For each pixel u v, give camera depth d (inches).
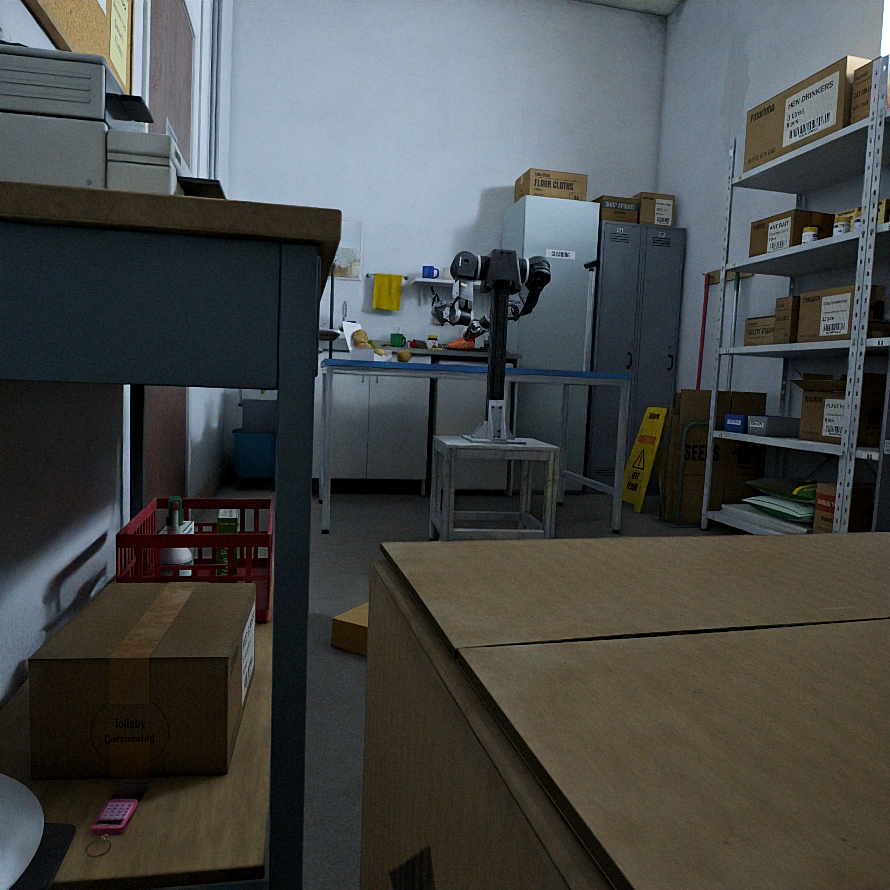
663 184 191.72
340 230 24.83
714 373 136.68
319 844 40.37
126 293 24.25
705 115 172.01
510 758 4.55
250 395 178.11
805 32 137.36
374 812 8.98
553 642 6.27
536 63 184.67
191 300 24.72
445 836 5.62
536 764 4.26
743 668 5.75
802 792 3.95
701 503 143.49
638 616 6.94
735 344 158.60
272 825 27.26
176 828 30.15
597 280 175.86
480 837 4.78
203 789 33.14
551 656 5.85
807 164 118.83
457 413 166.55
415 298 184.31
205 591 43.83
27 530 47.09
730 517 133.09
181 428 111.55
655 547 10.04
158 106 86.18
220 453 171.00
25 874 18.08
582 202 170.98
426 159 181.27
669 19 189.74
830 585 8.38
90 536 62.06
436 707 6.02
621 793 3.88
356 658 67.95
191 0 107.22
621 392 130.42
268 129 172.56
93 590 63.33
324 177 176.48
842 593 8.06
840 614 7.27
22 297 23.58
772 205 146.79
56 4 47.42
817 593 8.02
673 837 3.50
